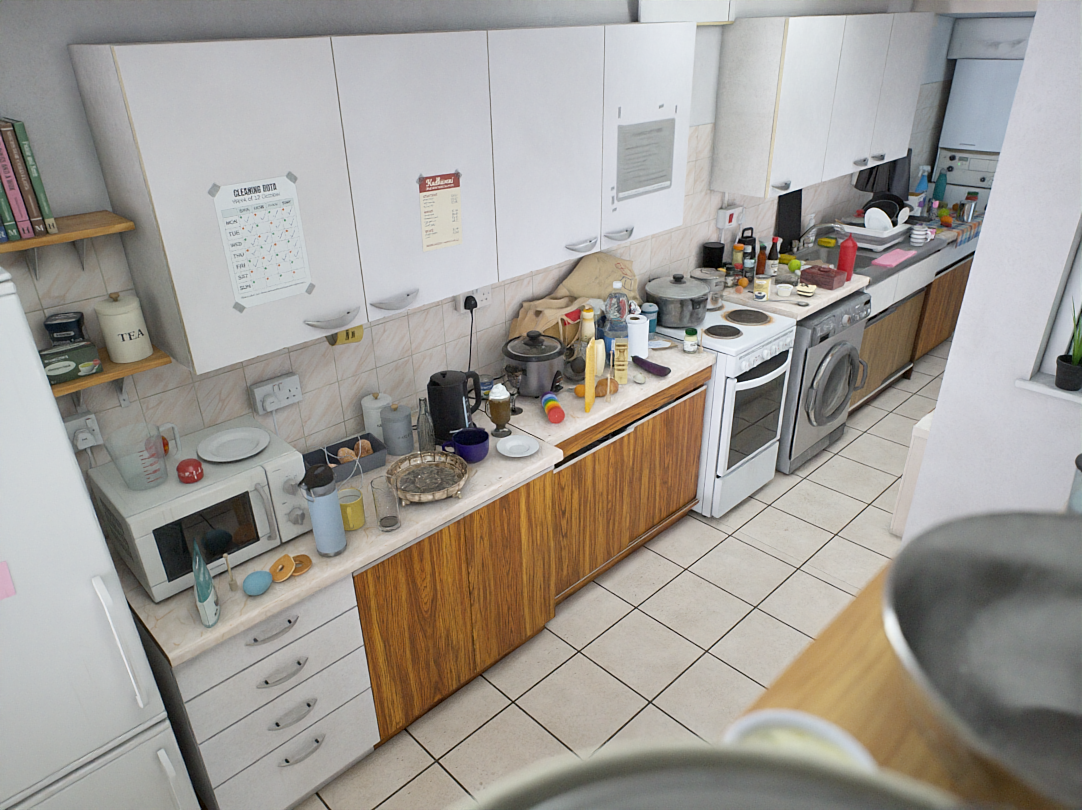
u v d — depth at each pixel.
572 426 2.679
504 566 2.577
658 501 3.321
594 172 2.610
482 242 2.364
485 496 2.330
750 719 0.382
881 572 0.535
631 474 3.095
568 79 2.391
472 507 2.305
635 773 0.265
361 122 1.952
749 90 3.342
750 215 3.991
